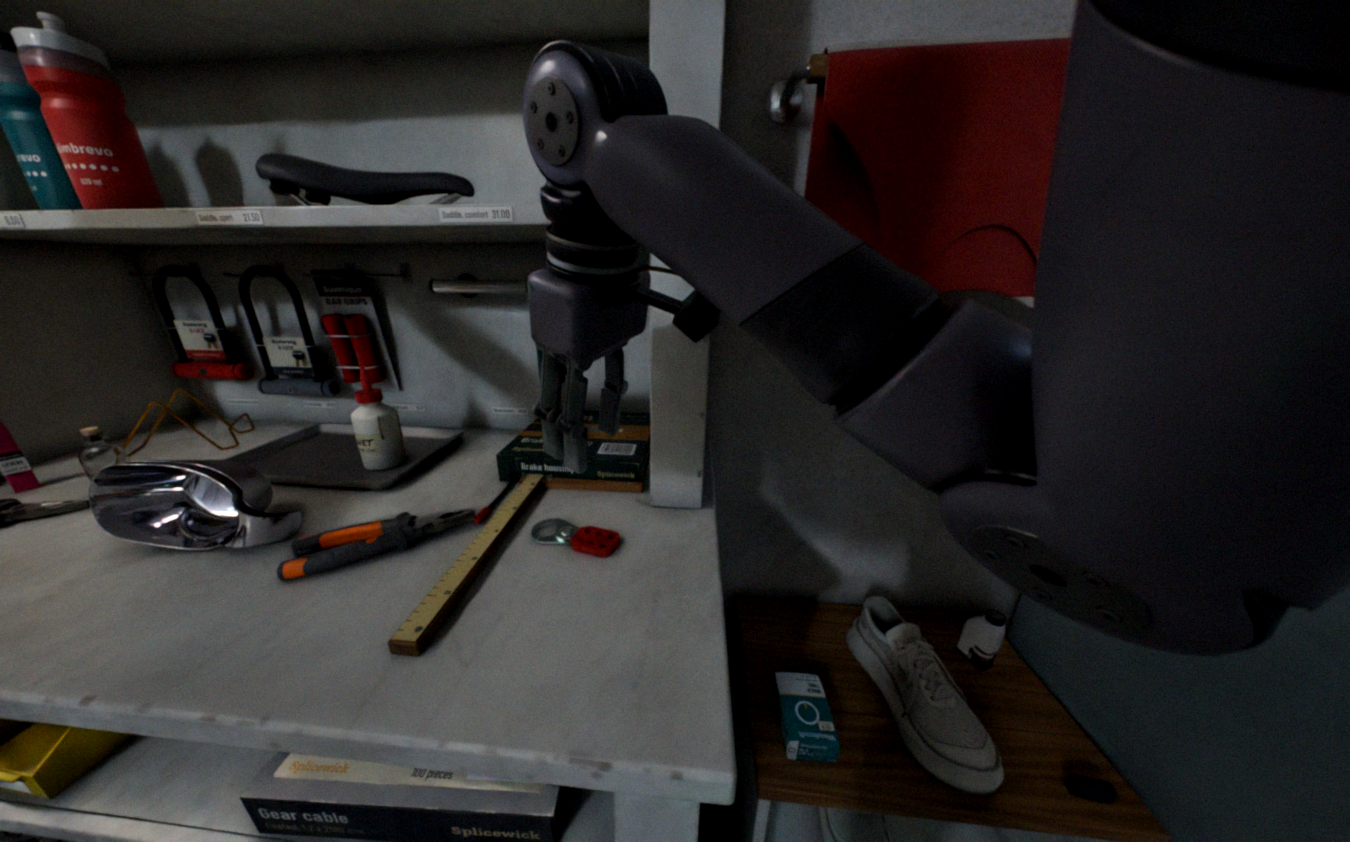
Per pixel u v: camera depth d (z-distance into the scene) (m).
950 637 0.835
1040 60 0.477
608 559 0.456
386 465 0.653
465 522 0.524
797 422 0.791
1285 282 0.064
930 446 0.171
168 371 0.854
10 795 0.484
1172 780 0.581
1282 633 0.479
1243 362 0.075
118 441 0.776
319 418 0.881
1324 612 0.448
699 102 0.397
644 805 0.326
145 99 0.696
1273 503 0.091
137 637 0.357
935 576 0.878
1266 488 0.089
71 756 0.494
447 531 0.506
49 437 0.699
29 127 0.530
